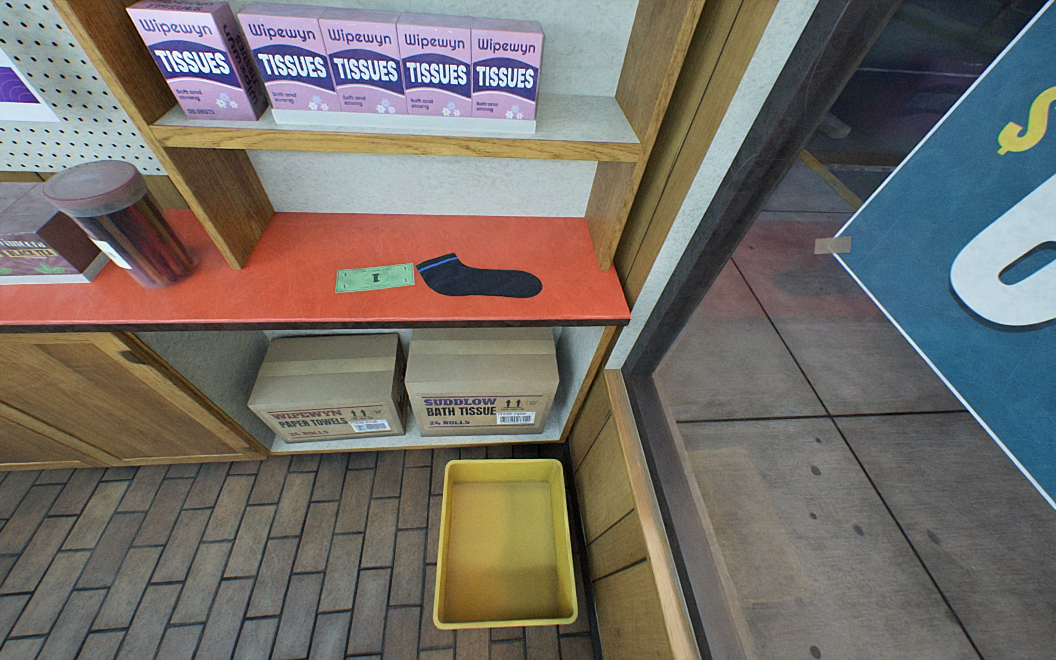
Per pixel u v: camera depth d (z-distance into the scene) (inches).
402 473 55.39
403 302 30.49
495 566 48.88
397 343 50.42
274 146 23.83
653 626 29.47
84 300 28.38
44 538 47.46
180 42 20.43
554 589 47.79
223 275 30.93
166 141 23.14
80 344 30.58
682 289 28.80
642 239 31.09
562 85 29.68
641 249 31.28
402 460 56.56
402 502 52.96
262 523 50.16
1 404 36.16
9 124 28.69
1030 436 11.21
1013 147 11.53
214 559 47.35
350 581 46.94
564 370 52.32
